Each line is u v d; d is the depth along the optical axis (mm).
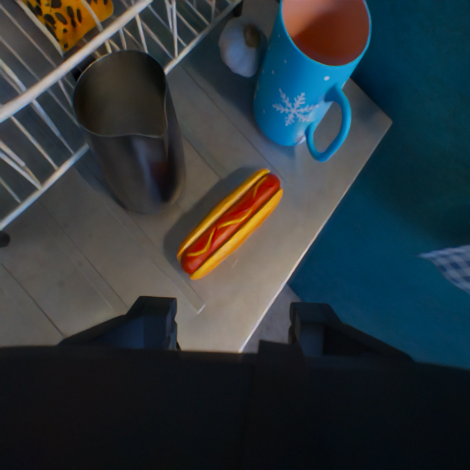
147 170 253
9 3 364
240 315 322
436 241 519
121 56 252
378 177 523
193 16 402
